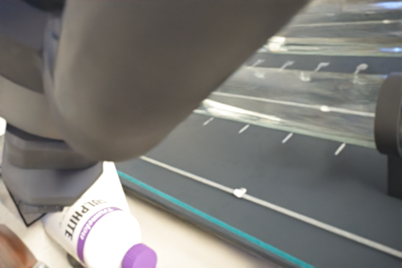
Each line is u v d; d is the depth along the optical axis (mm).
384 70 878
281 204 547
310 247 464
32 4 91
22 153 169
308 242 472
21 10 91
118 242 391
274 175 614
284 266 455
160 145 806
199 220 558
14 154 175
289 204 543
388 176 498
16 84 114
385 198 508
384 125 431
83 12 53
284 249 471
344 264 430
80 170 204
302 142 683
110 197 550
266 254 471
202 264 537
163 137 86
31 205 200
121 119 69
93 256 390
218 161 693
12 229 453
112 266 388
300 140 691
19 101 124
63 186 197
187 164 709
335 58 1023
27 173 194
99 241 391
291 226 503
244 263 520
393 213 481
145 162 755
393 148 437
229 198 588
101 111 69
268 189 585
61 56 71
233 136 765
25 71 105
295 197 553
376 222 475
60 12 92
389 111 427
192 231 603
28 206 202
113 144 82
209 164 691
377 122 437
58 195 194
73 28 59
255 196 577
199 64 50
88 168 206
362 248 444
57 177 198
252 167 649
